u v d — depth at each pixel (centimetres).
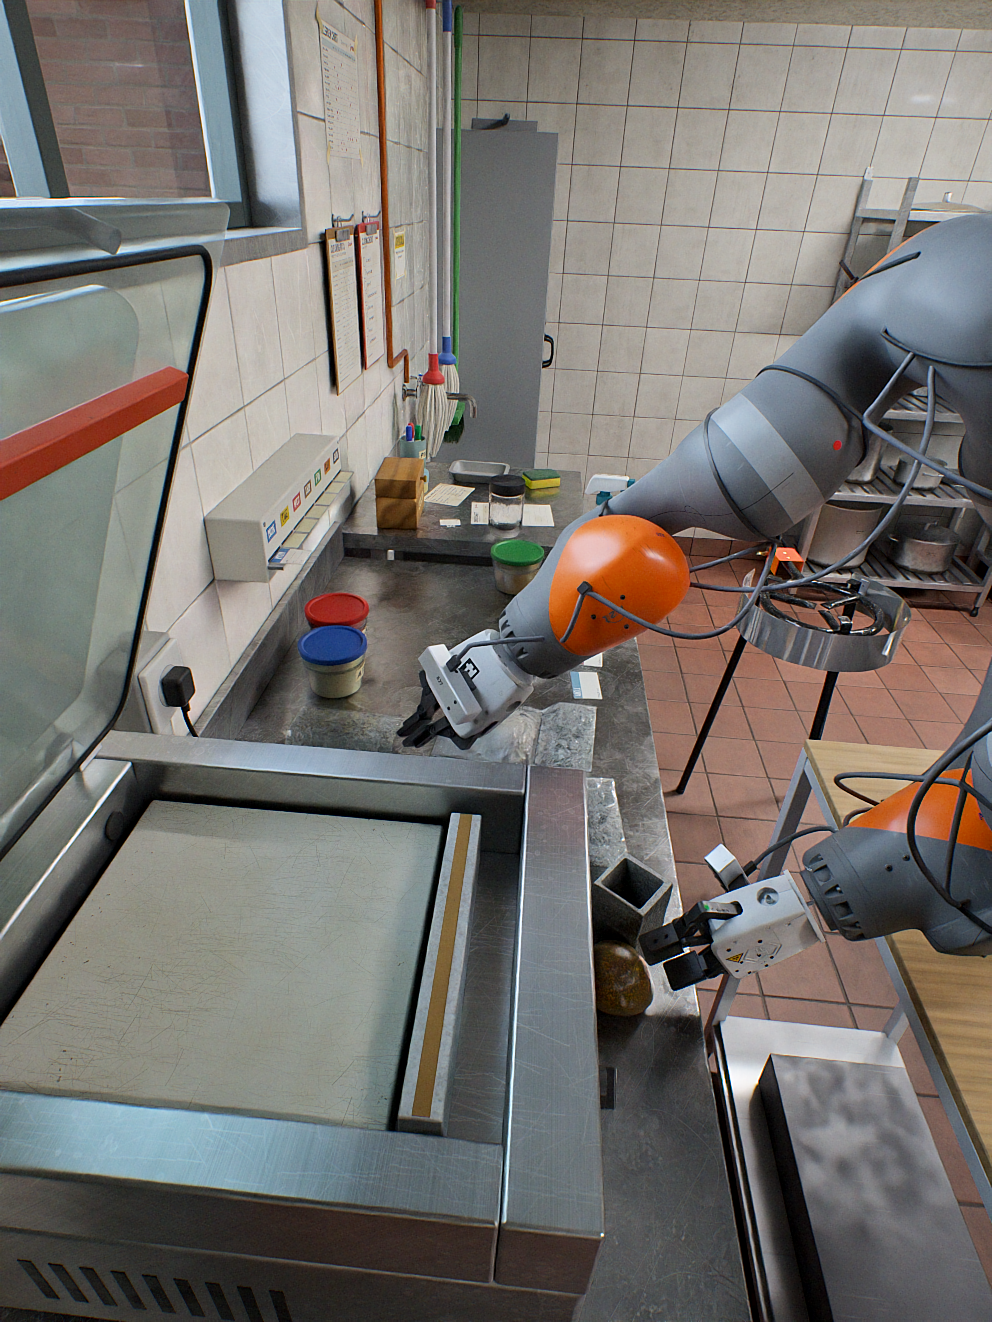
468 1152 44.2
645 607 73.1
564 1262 42.9
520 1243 41.9
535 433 307.4
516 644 78.4
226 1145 44.0
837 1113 132.6
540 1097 47.0
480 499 199.4
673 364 347.1
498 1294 46.4
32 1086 50.7
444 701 79.9
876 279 66.1
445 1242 42.7
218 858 68.3
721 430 67.8
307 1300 49.9
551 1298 46.0
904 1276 112.7
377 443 213.1
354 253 167.6
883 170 300.6
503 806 71.9
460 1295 47.1
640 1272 61.5
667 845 102.2
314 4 134.2
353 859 68.8
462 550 177.0
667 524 80.9
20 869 60.8
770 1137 137.8
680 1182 67.2
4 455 34.1
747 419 66.4
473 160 257.9
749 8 277.4
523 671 84.1
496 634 84.6
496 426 307.1
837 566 66.7
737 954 73.5
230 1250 46.2
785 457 65.1
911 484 62.6
